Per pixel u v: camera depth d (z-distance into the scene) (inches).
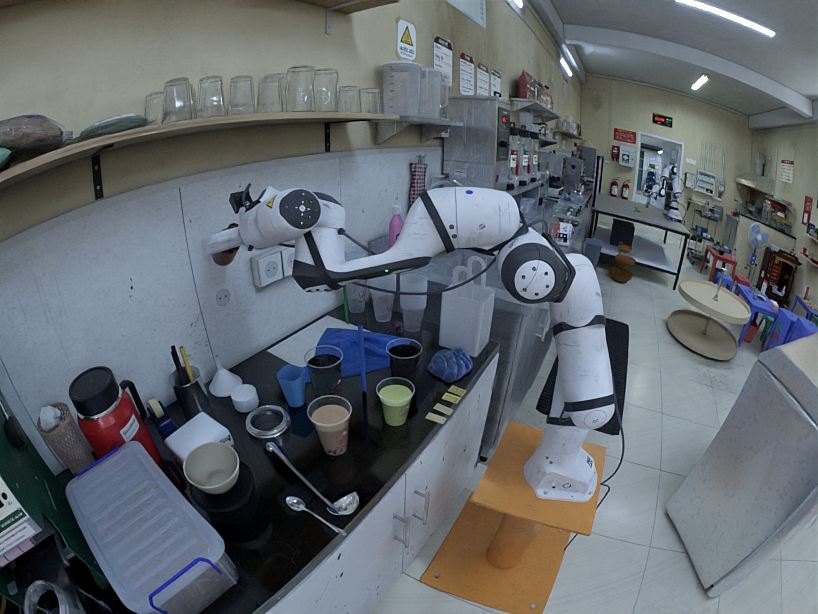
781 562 19.04
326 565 21.59
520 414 74.41
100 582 12.01
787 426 21.61
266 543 21.01
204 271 34.83
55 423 17.86
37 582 6.20
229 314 39.03
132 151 24.33
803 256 93.29
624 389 78.76
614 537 43.21
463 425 41.60
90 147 15.19
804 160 87.34
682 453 56.42
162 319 31.45
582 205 123.90
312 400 36.47
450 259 63.10
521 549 38.55
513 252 22.43
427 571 42.30
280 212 21.72
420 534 41.51
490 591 38.25
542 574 39.61
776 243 121.69
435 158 69.93
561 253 23.49
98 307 24.77
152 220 28.07
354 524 24.04
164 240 29.79
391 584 38.70
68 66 14.67
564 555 42.41
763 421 26.70
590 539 44.12
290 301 47.16
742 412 31.53
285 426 31.69
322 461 29.13
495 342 47.01
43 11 8.81
